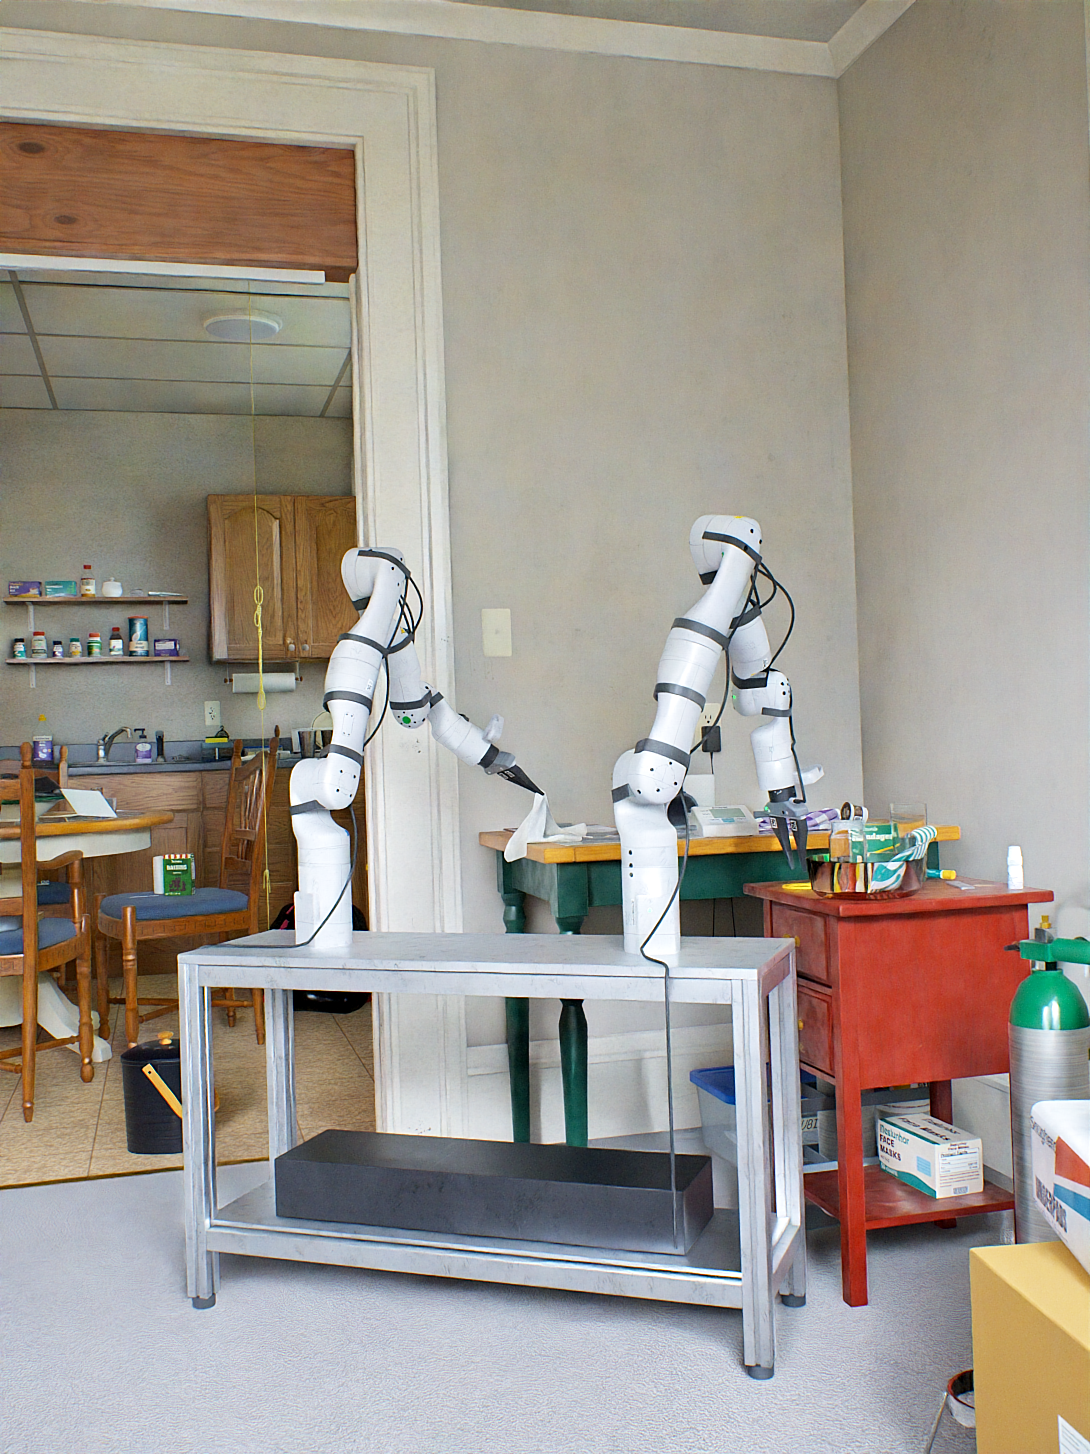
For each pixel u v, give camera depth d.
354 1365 2.178
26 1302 2.473
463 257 3.348
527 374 3.384
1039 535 2.844
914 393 3.297
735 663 2.483
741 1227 2.090
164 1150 3.355
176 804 6.014
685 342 3.493
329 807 2.472
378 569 2.583
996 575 2.995
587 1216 2.237
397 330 3.286
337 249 3.291
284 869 6.128
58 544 6.498
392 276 3.286
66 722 6.491
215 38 3.205
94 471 6.547
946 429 3.168
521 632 3.367
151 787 5.988
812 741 3.563
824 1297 2.379
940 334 3.180
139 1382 2.144
